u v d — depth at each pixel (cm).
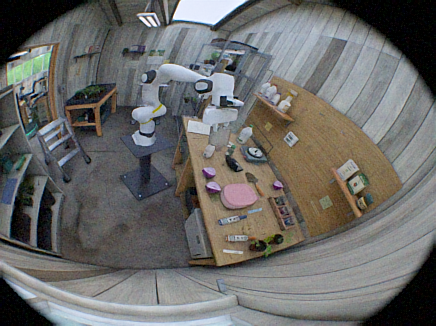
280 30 69.3
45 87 140.7
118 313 10.1
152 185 176.1
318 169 79.1
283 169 107.4
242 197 81.7
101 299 12.2
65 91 118.6
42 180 84.2
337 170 60.4
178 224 153.4
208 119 60.2
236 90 170.5
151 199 164.7
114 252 109.8
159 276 61.3
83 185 146.0
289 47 75.0
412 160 19.7
